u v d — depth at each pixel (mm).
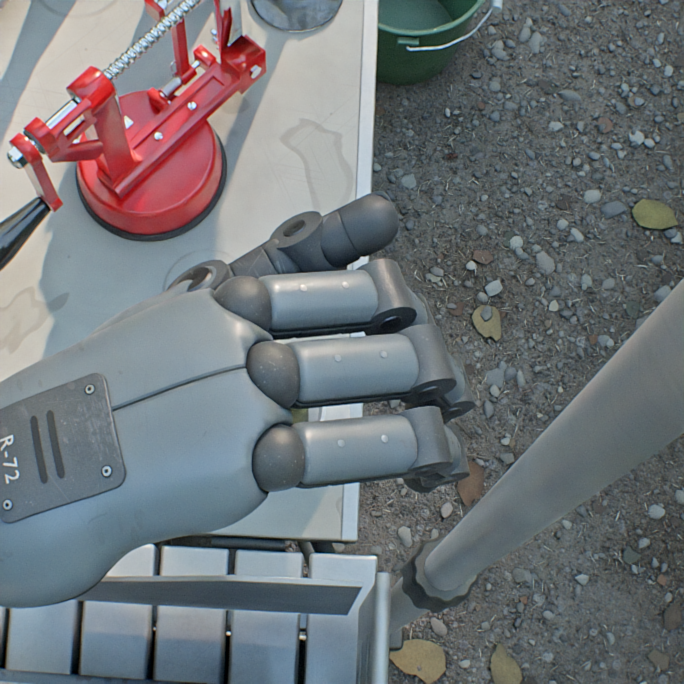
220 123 910
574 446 227
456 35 1683
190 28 932
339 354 342
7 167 895
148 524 330
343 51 930
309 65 925
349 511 830
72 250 878
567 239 1749
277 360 333
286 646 803
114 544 333
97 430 332
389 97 1804
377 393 349
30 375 350
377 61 1737
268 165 901
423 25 1835
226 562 818
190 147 865
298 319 350
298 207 892
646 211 1764
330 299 354
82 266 875
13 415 341
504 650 1584
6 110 909
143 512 328
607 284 1732
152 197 853
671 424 187
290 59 926
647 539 1632
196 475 325
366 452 337
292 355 337
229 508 328
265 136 908
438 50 1699
